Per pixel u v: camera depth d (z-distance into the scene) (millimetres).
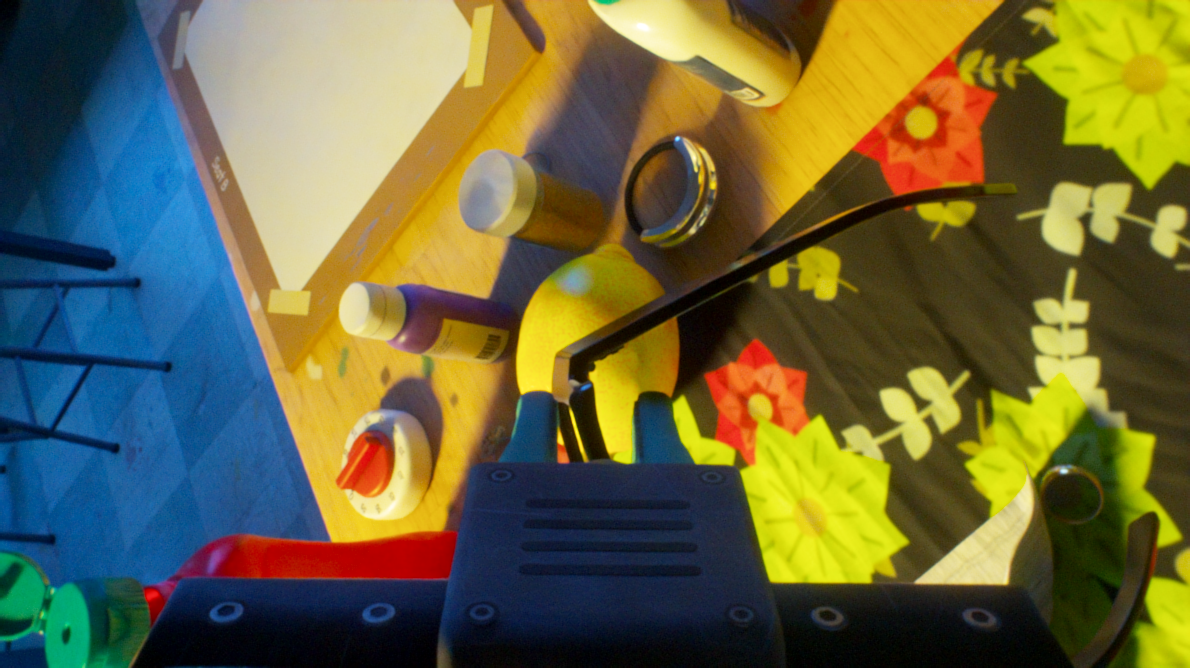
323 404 676
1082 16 392
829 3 465
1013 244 398
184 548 2185
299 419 692
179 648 123
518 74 585
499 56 596
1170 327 360
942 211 418
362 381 652
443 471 593
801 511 443
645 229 492
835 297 445
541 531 109
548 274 558
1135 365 366
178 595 133
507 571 102
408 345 517
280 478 1987
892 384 423
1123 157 376
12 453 2829
